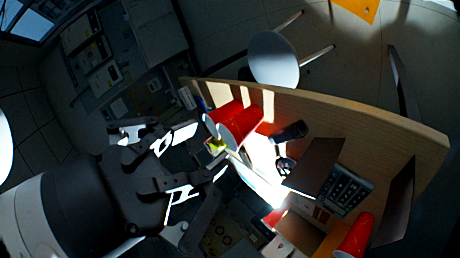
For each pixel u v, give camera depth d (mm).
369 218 163
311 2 604
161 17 1710
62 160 1128
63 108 1372
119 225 55
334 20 558
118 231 53
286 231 448
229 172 3054
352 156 188
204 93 641
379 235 75
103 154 91
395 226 54
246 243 2311
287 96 266
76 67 1356
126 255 1294
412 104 116
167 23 1789
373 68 490
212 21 1463
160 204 88
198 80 619
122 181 85
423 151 57
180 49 2017
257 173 623
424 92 216
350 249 141
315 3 588
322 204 286
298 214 483
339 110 181
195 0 1454
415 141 71
